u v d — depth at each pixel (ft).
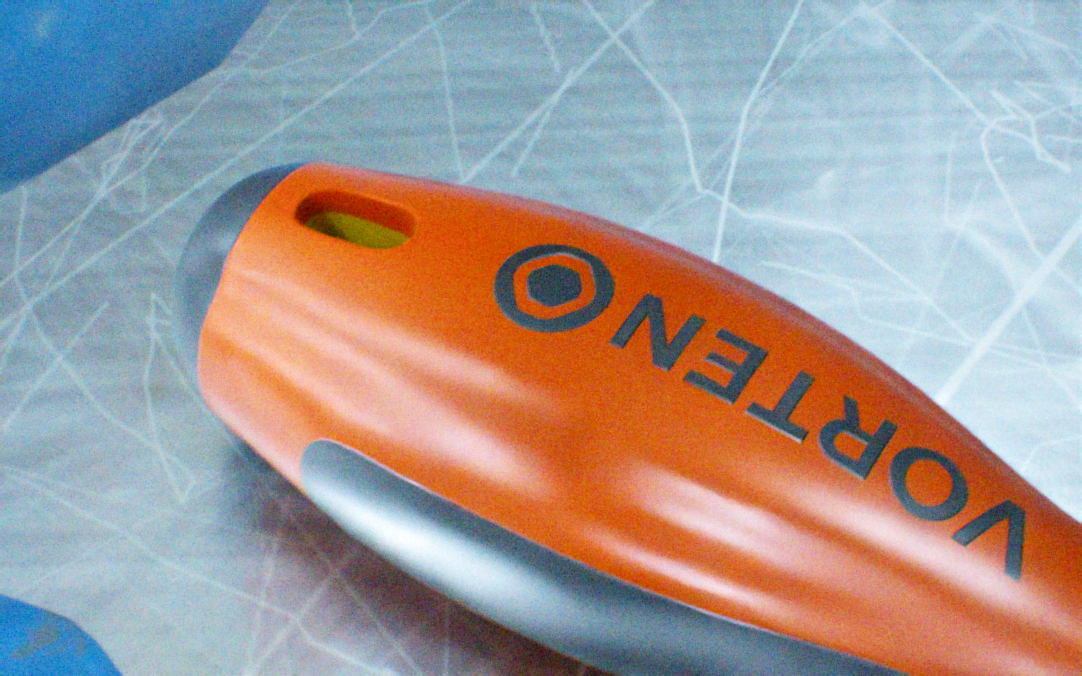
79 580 0.498
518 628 0.456
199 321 0.473
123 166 0.583
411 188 0.471
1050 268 0.564
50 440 0.524
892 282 0.560
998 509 0.425
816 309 0.554
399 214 0.466
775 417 0.427
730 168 0.585
